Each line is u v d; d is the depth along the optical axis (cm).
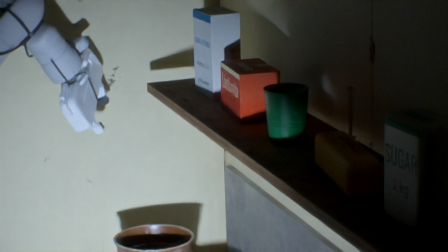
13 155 266.0
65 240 274.6
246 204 266.4
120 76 269.9
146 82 272.2
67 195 272.3
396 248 159.2
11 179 267.1
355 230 166.3
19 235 270.7
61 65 245.4
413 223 163.4
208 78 240.4
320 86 225.5
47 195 270.7
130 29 268.1
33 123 265.8
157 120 275.1
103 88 260.0
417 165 160.7
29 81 263.4
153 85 253.5
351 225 168.3
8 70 261.3
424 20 184.8
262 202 256.7
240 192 269.3
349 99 200.4
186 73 274.8
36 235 272.0
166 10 269.8
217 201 284.6
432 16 182.3
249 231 266.6
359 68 208.7
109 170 274.2
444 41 179.7
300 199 182.3
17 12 235.6
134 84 271.4
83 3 263.3
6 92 262.2
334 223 171.2
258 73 220.0
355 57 209.7
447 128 160.3
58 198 271.7
